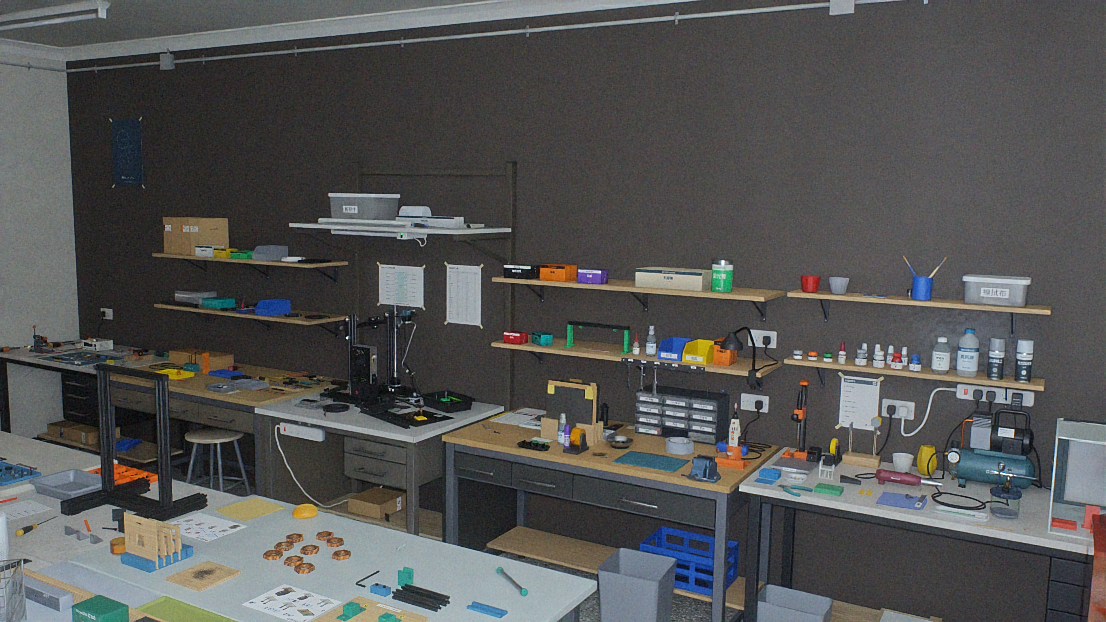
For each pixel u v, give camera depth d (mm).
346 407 4348
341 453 4975
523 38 4238
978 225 3358
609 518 4270
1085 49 3135
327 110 4885
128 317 5920
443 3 4308
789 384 3774
